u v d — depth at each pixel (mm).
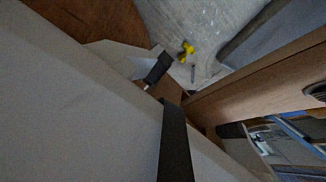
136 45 115
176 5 146
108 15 85
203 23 174
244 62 285
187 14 158
